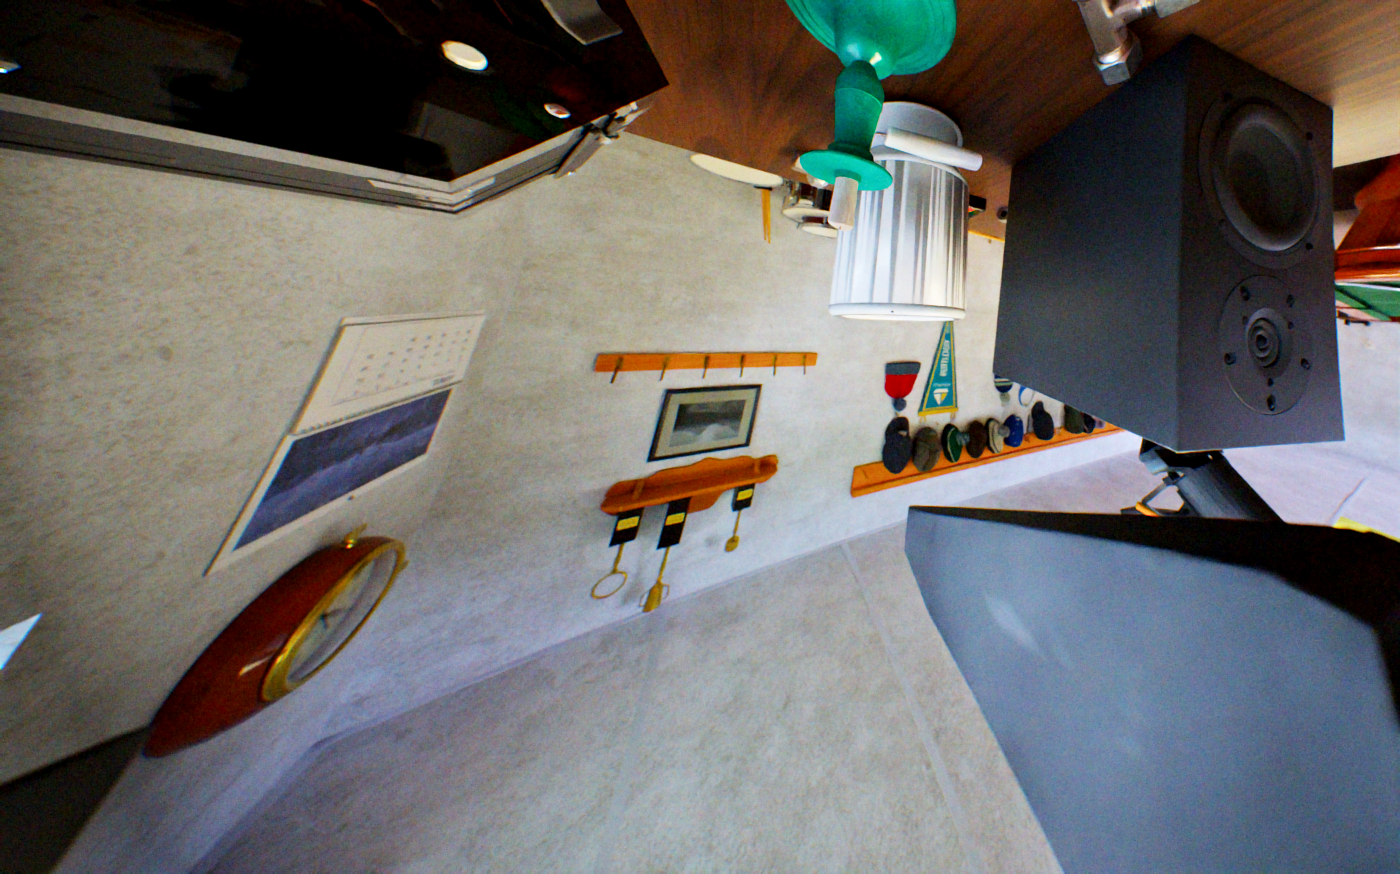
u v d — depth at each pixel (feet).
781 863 2.574
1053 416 8.525
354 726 3.294
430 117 0.442
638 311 4.197
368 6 0.458
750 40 0.817
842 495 5.473
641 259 4.233
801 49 0.825
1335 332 0.810
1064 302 0.907
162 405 1.722
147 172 0.581
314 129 0.399
